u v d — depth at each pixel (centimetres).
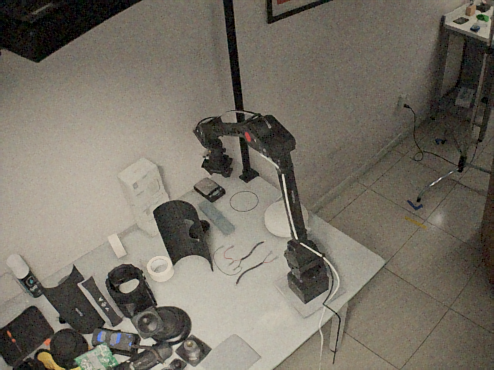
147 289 116.3
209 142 149.4
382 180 274.4
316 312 118.9
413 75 281.1
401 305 194.6
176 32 134.4
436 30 283.1
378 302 197.6
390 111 275.2
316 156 228.6
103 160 131.8
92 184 131.6
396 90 269.9
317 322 115.9
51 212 122.3
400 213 248.7
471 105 316.2
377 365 167.3
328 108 218.6
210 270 133.5
